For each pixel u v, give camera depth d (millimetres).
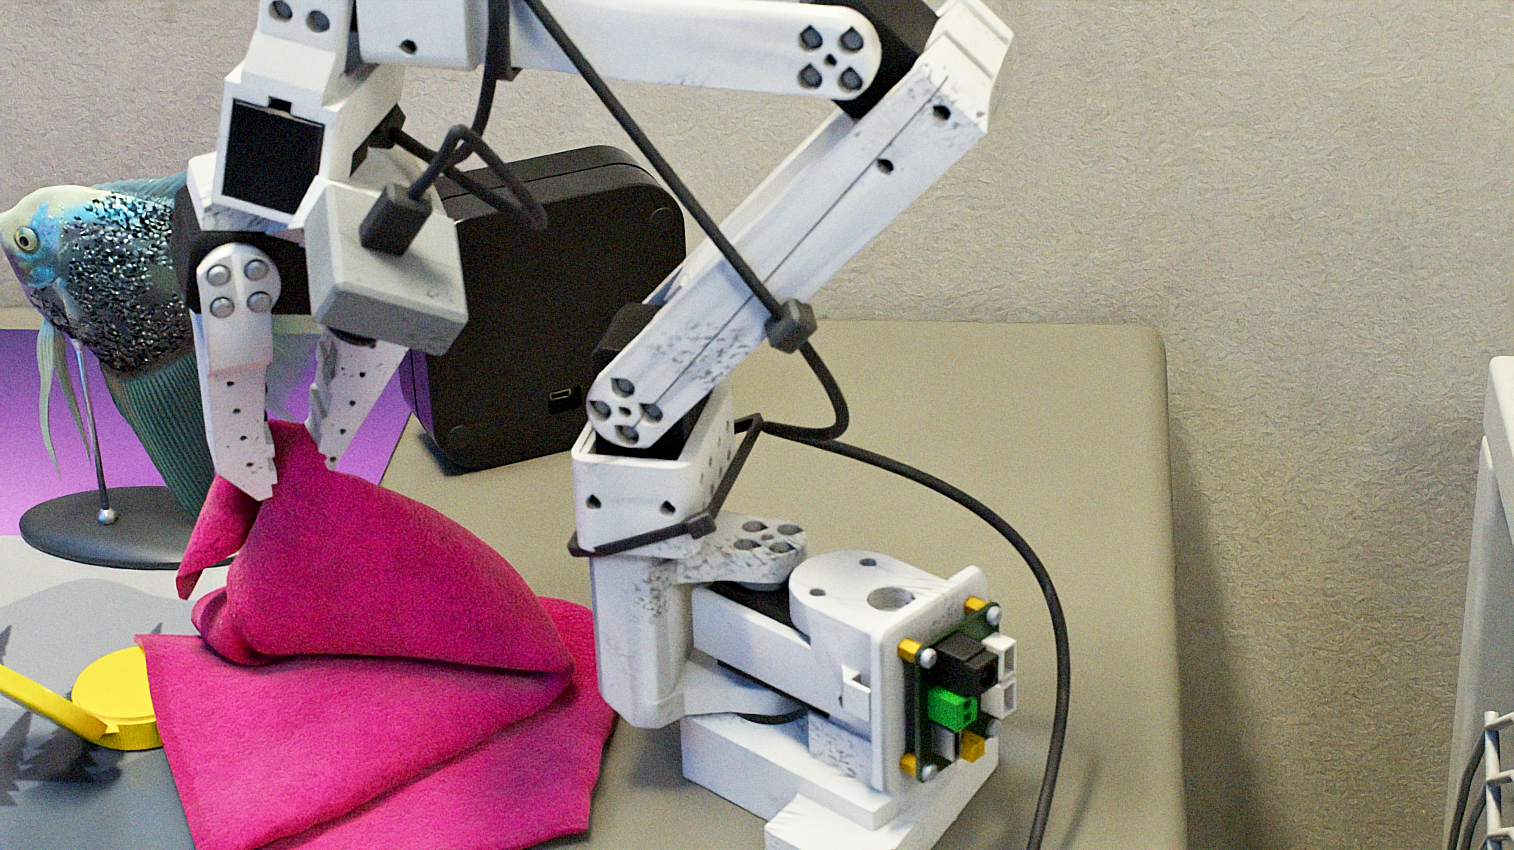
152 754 841
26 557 944
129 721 838
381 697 831
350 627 830
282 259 766
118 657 866
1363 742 1172
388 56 718
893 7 707
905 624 745
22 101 1096
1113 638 881
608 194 960
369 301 692
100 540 946
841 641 760
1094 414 1009
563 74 1068
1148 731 837
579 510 771
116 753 842
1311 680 1160
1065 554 926
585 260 968
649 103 1070
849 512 955
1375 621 1144
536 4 698
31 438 1017
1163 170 1061
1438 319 1078
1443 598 1136
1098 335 1063
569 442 998
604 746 840
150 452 941
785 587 790
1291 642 1153
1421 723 1165
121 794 824
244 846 786
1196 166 1059
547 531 951
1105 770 820
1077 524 942
